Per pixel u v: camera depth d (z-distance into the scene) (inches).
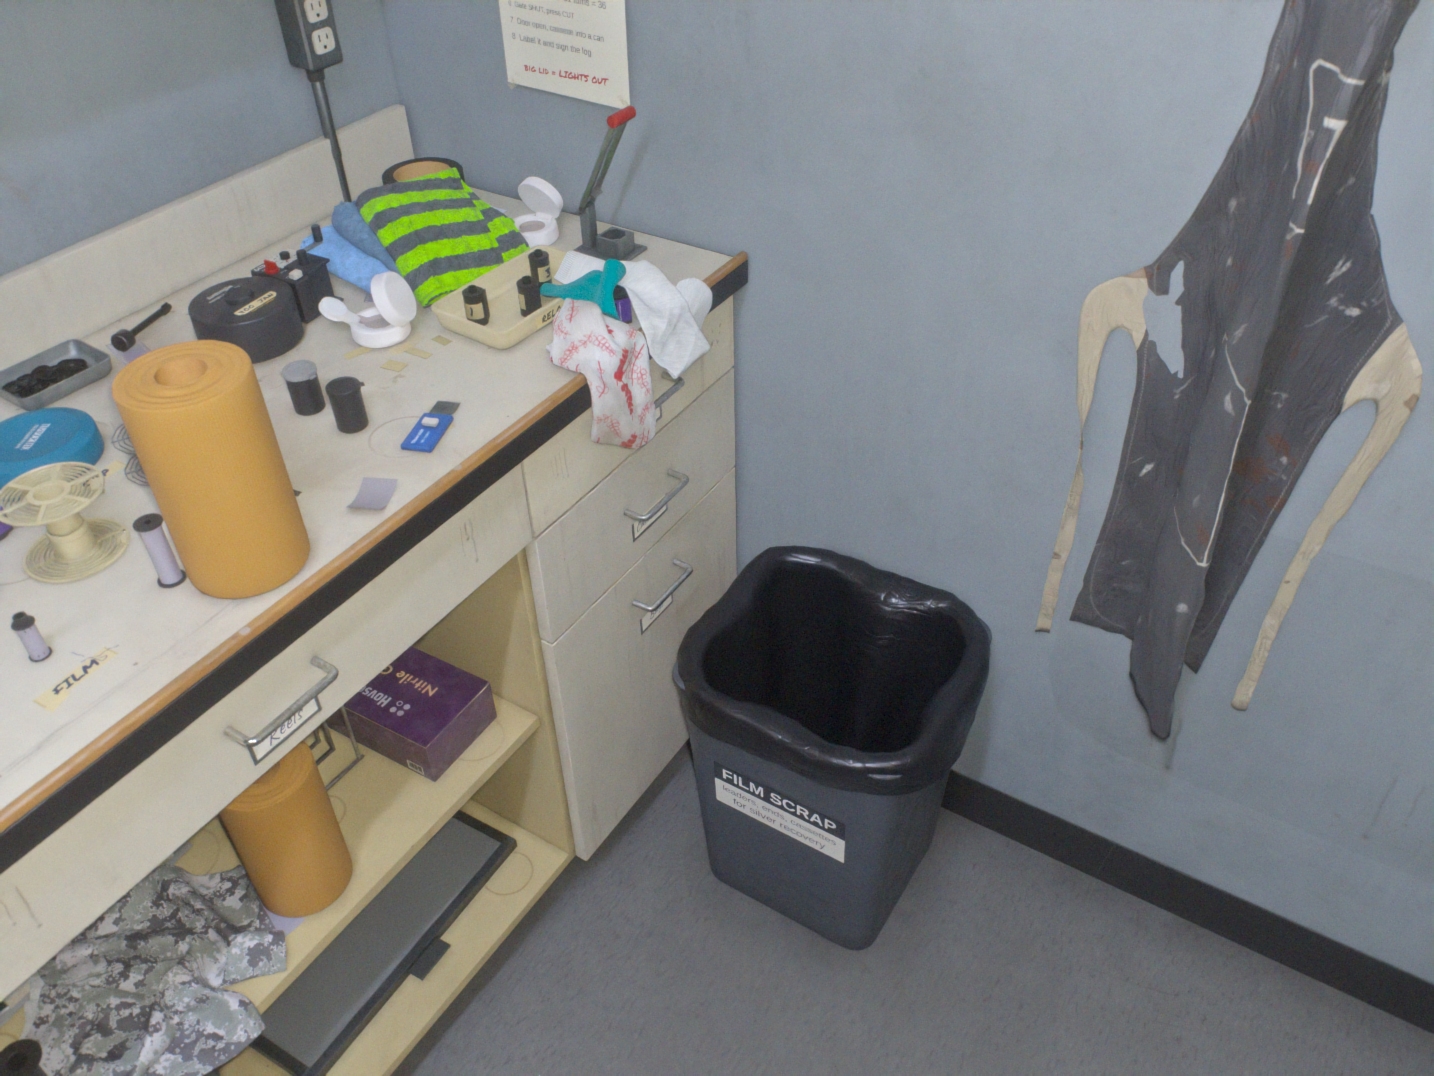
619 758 67.59
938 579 64.76
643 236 61.36
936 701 58.41
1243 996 65.37
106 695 36.81
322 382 50.89
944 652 64.99
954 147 50.06
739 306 61.56
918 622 64.43
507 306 55.57
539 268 55.95
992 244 51.63
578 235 61.63
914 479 61.66
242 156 59.17
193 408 35.22
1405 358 44.06
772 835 64.61
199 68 55.59
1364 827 58.36
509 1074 62.88
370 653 45.29
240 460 37.06
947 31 47.43
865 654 66.22
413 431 47.33
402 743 56.89
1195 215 45.51
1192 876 66.95
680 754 79.61
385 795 56.98
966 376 56.26
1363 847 59.09
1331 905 62.45
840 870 62.85
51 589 40.76
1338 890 61.60
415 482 45.12
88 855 36.78
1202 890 66.92
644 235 61.45
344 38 62.07
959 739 57.63
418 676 59.41
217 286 53.38
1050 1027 64.23
